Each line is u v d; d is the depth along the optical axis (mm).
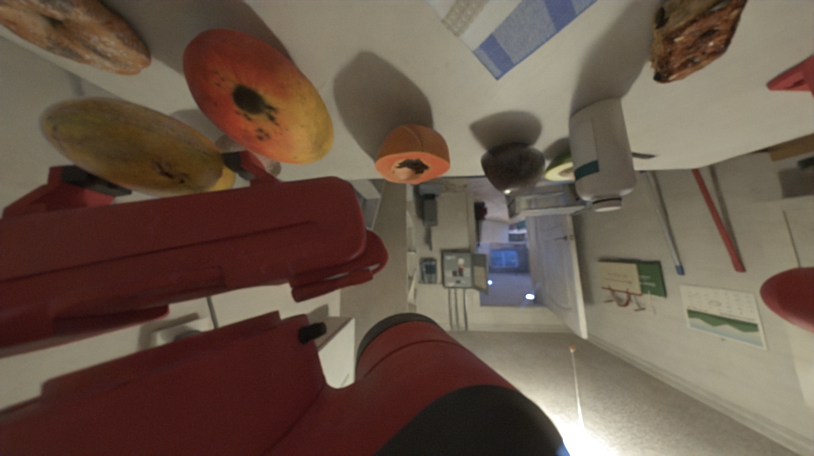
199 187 105
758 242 947
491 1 128
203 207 87
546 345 1792
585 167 228
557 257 1748
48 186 86
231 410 55
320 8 138
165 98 217
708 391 1120
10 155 189
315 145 195
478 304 2215
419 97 218
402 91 210
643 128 277
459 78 195
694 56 147
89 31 136
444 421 57
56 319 65
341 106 231
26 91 198
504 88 207
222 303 387
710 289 1104
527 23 139
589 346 1768
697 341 1165
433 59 175
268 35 155
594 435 916
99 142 74
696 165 400
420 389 70
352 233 95
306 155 202
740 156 995
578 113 238
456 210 2400
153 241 78
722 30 130
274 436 59
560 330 2093
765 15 144
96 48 147
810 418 828
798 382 853
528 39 149
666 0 135
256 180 105
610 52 170
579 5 127
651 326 1398
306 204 97
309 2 135
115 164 80
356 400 83
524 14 134
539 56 173
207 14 141
